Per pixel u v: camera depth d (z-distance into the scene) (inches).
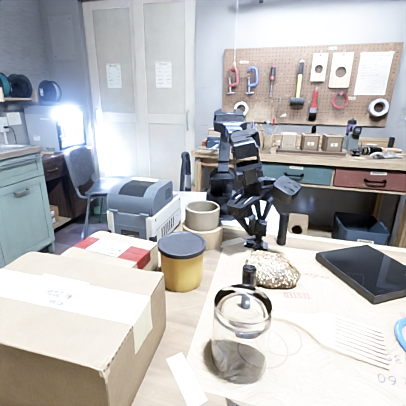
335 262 23.11
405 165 60.42
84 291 14.18
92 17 97.87
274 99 86.02
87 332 11.70
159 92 97.73
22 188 74.95
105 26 97.58
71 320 12.32
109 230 26.46
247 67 85.48
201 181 77.45
